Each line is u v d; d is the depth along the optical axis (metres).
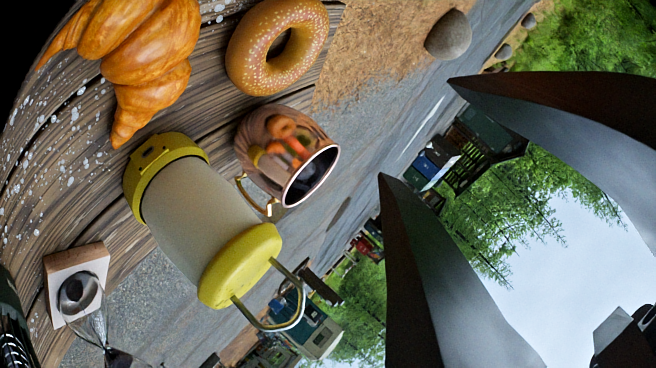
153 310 1.566
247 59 0.155
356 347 45.630
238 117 0.251
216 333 3.853
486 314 0.065
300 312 0.195
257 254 0.172
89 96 0.082
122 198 0.176
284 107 0.249
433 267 0.061
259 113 0.239
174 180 0.163
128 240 0.216
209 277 0.156
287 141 0.233
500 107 0.056
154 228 0.163
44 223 0.092
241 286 0.185
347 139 2.501
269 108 0.243
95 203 0.146
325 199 3.608
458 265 0.072
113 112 0.112
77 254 0.141
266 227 0.183
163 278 1.453
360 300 26.454
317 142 0.243
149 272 1.264
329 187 3.317
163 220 0.157
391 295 0.060
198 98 0.180
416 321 0.051
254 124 0.236
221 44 0.152
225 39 0.151
